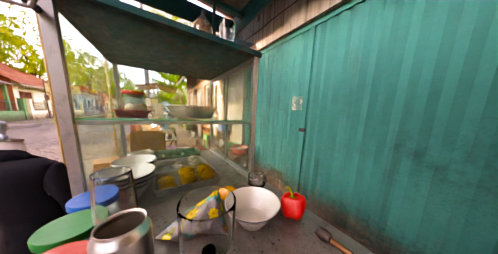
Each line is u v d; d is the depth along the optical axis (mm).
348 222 1439
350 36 1333
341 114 1436
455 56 881
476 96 830
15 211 772
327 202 1608
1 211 747
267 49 2292
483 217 827
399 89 1093
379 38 1160
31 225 821
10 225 781
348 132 1392
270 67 2287
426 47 976
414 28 1010
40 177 795
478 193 844
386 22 1127
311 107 1712
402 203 1105
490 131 803
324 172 1628
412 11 1019
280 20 1955
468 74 846
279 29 1980
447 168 932
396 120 1110
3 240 779
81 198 338
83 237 248
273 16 2062
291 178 2039
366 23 1226
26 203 784
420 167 1028
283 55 2031
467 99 858
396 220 1139
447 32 896
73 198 336
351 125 1366
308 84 1715
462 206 889
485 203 821
